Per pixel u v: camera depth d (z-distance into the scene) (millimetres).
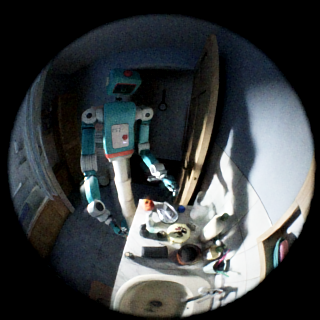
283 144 126
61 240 591
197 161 572
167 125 2457
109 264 642
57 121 900
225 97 492
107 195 1608
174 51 700
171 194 1820
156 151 2865
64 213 929
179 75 1722
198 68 580
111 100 1181
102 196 1565
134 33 285
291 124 71
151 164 549
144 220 508
